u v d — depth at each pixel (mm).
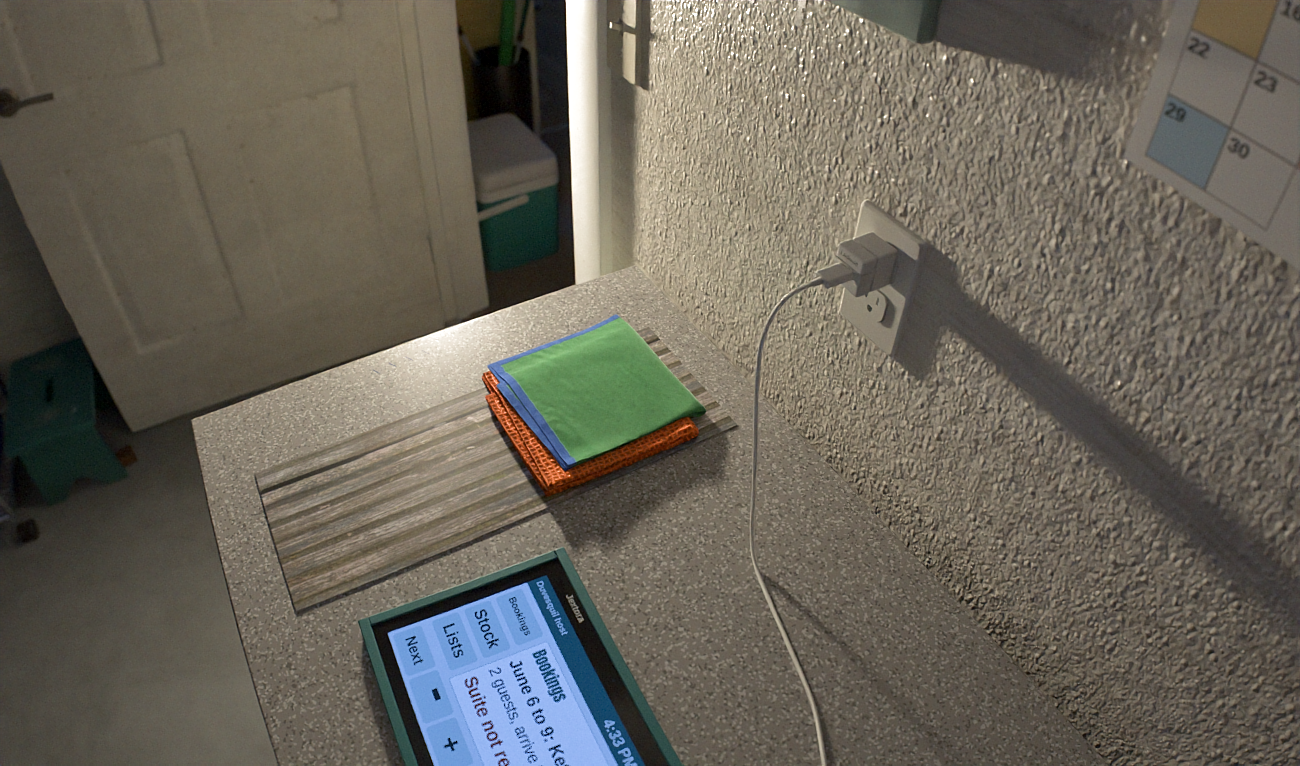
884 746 555
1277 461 381
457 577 659
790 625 634
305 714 559
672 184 890
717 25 713
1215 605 442
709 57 743
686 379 840
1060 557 559
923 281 601
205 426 772
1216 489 423
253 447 755
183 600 1584
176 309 1795
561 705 569
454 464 748
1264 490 393
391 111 1784
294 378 2106
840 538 698
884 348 661
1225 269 381
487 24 2658
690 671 603
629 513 715
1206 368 409
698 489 736
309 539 678
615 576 666
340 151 1783
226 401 2034
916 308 618
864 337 688
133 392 1853
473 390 823
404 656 591
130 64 1420
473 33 2652
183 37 1440
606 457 744
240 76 1553
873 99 579
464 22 2609
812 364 772
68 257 1569
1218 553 432
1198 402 420
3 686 1374
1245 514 408
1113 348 466
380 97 1749
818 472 753
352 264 1983
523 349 870
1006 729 561
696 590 658
